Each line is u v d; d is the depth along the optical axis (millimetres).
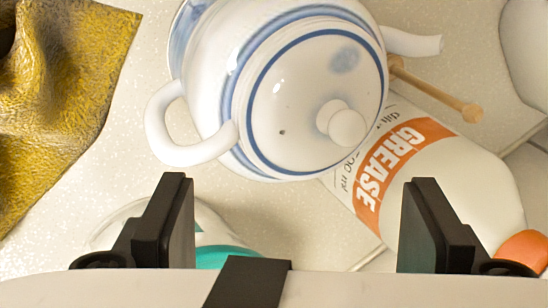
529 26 476
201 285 86
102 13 361
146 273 89
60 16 347
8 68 324
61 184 398
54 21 345
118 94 389
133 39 378
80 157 396
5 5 316
